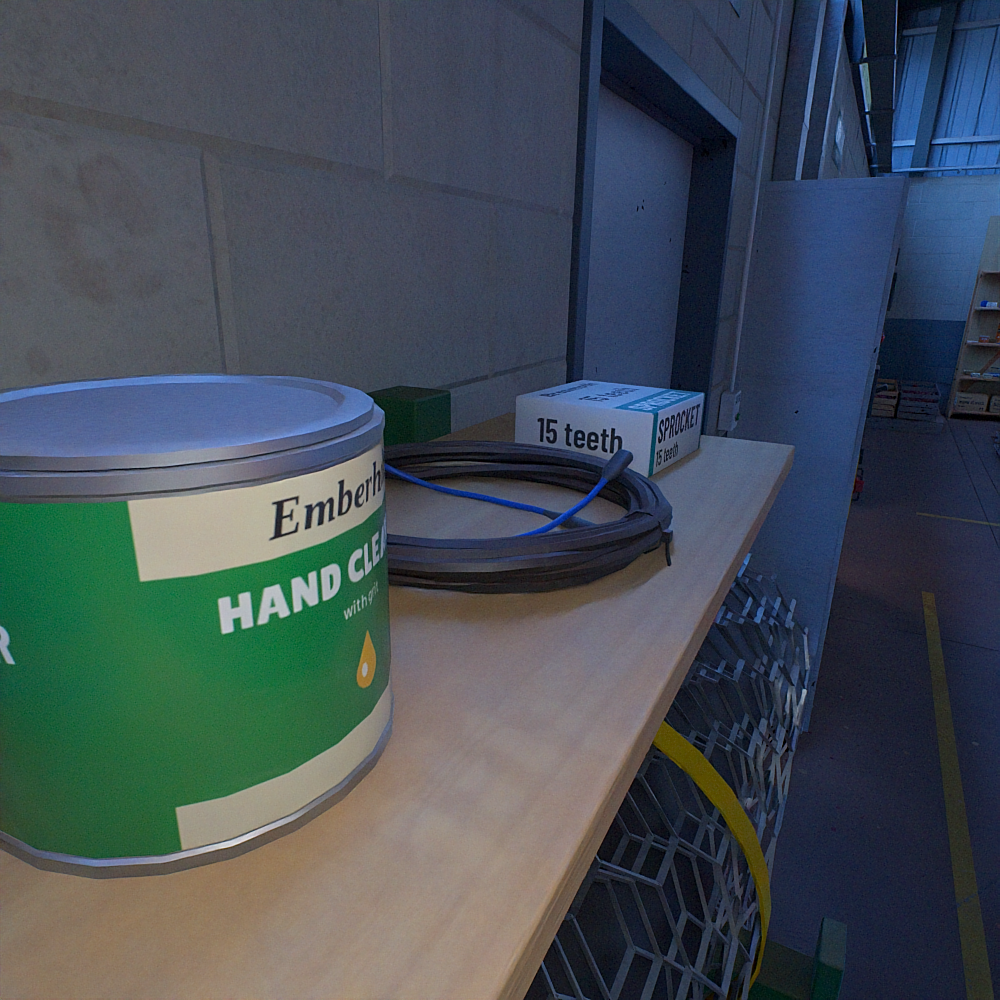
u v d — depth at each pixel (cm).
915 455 725.3
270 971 15.8
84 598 15.7
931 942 195.4
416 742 23.4
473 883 18.1
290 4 50.8
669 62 124.4
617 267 150.0
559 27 87.8
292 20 51.2
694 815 50.5
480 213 78.4
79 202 40.0
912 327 937.7
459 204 74.4
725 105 165.4
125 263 43.0
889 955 191.4
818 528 241.9
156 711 16.8
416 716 24.7
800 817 238.8
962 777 259.8
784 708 79.7
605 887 41.2
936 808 244.3
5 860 18.6
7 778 17.7
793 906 205.3
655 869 44.5
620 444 54.2
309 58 53.1
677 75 129.6
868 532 505.1
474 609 32.6
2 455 14.9
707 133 176.1
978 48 841.7
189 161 45.7
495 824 20.0
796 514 244.0
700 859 49.0
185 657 16.7
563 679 27.1
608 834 44.3
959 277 900.3
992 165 838.1
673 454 57.6
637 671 27.8
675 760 46.6
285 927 16.8
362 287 62.7
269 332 54.0
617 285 151.9
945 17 833.1
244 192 49.9
